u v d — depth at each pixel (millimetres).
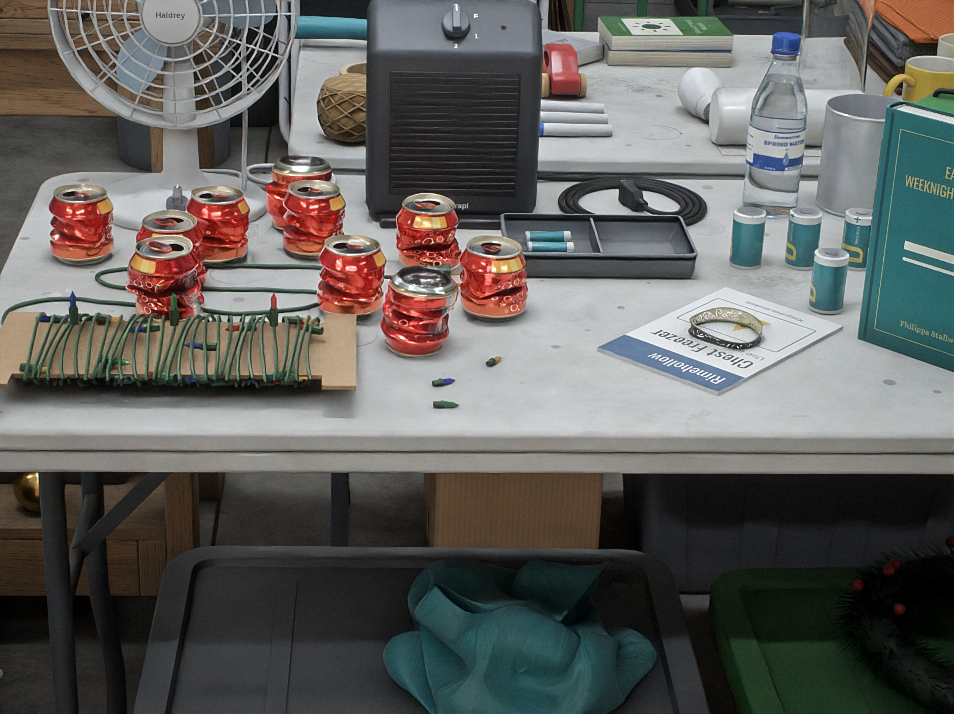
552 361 1786
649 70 2710
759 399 1725
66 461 1640
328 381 1659
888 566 2119
